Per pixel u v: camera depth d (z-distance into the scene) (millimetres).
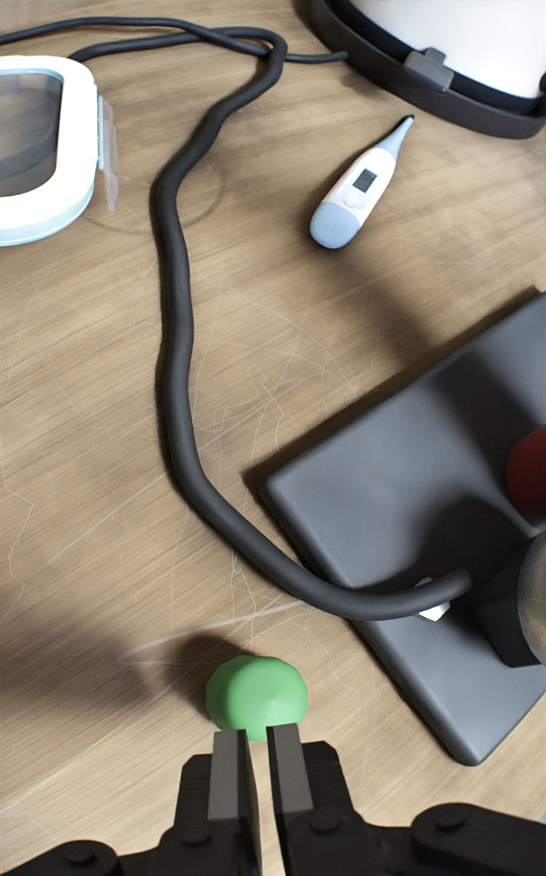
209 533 188
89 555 175
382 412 206
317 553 184
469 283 259
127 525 181
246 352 213
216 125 241
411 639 181
